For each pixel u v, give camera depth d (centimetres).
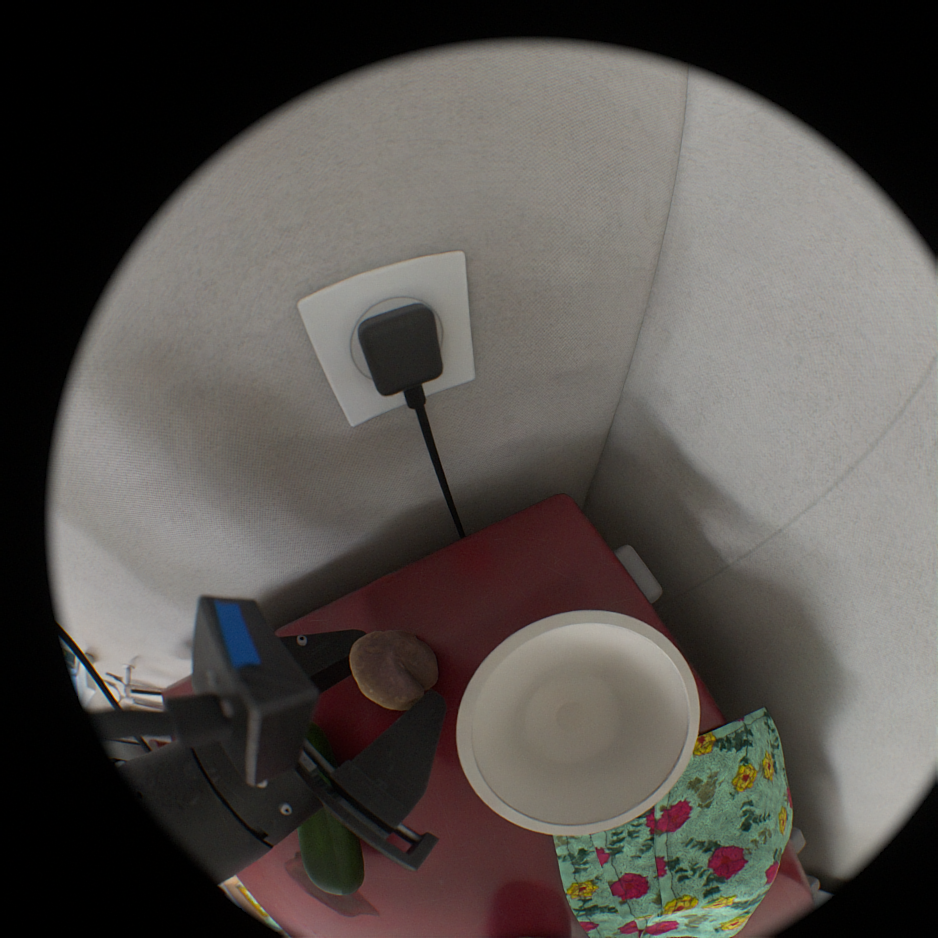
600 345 19.5
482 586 19.6
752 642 21.6
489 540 21.4
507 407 20.6
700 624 29.2
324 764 6.6
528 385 19.7
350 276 7.7
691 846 7.2
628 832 9.3
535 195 7.7
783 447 13.5
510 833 10.3
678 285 13.9
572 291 14.3
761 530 17.7
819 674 13.3
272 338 7.5
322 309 7.7
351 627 17.2
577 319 16.4
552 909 5.5
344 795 5.9
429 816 10.5
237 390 7.9
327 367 10.1
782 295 8.0
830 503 11.2
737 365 13.9
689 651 33.1
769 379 12.2
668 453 24.4
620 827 9.6
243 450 10.3
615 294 15.6
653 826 9.4
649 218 10.2
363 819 5.6
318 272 6.6
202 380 5.8
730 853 5.1
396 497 21.7
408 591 19.0
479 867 8.3
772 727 13.7
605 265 13.1
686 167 5.5
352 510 19.8
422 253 8.6
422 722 11.4
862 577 9.3
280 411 10.6
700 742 13.0
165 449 5.7
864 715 7.1
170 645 11.6
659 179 7.1
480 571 20.1
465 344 13.6
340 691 14.7
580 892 6.4
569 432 27.3
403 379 11.2
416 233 7.5
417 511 24.6
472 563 20.4
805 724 14.3
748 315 11.0
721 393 16.3
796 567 15.2
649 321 18.4
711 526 23.0
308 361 9.8
